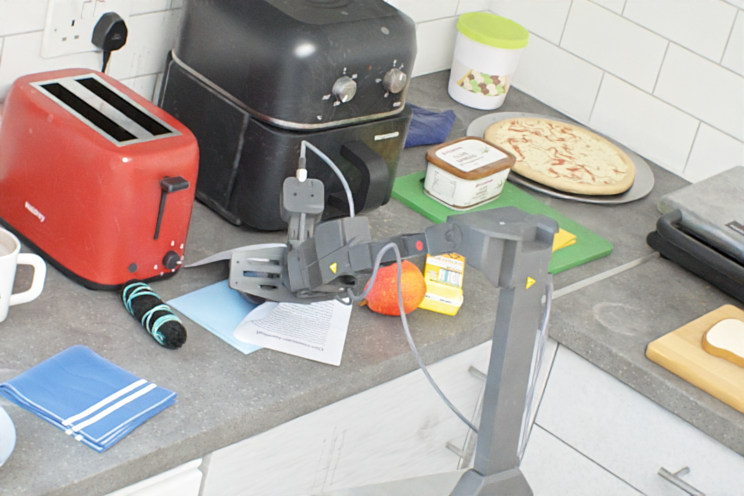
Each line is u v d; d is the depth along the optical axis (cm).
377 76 257.0
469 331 252.1
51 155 236.0
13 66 254.2
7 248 226.3
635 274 277.8
